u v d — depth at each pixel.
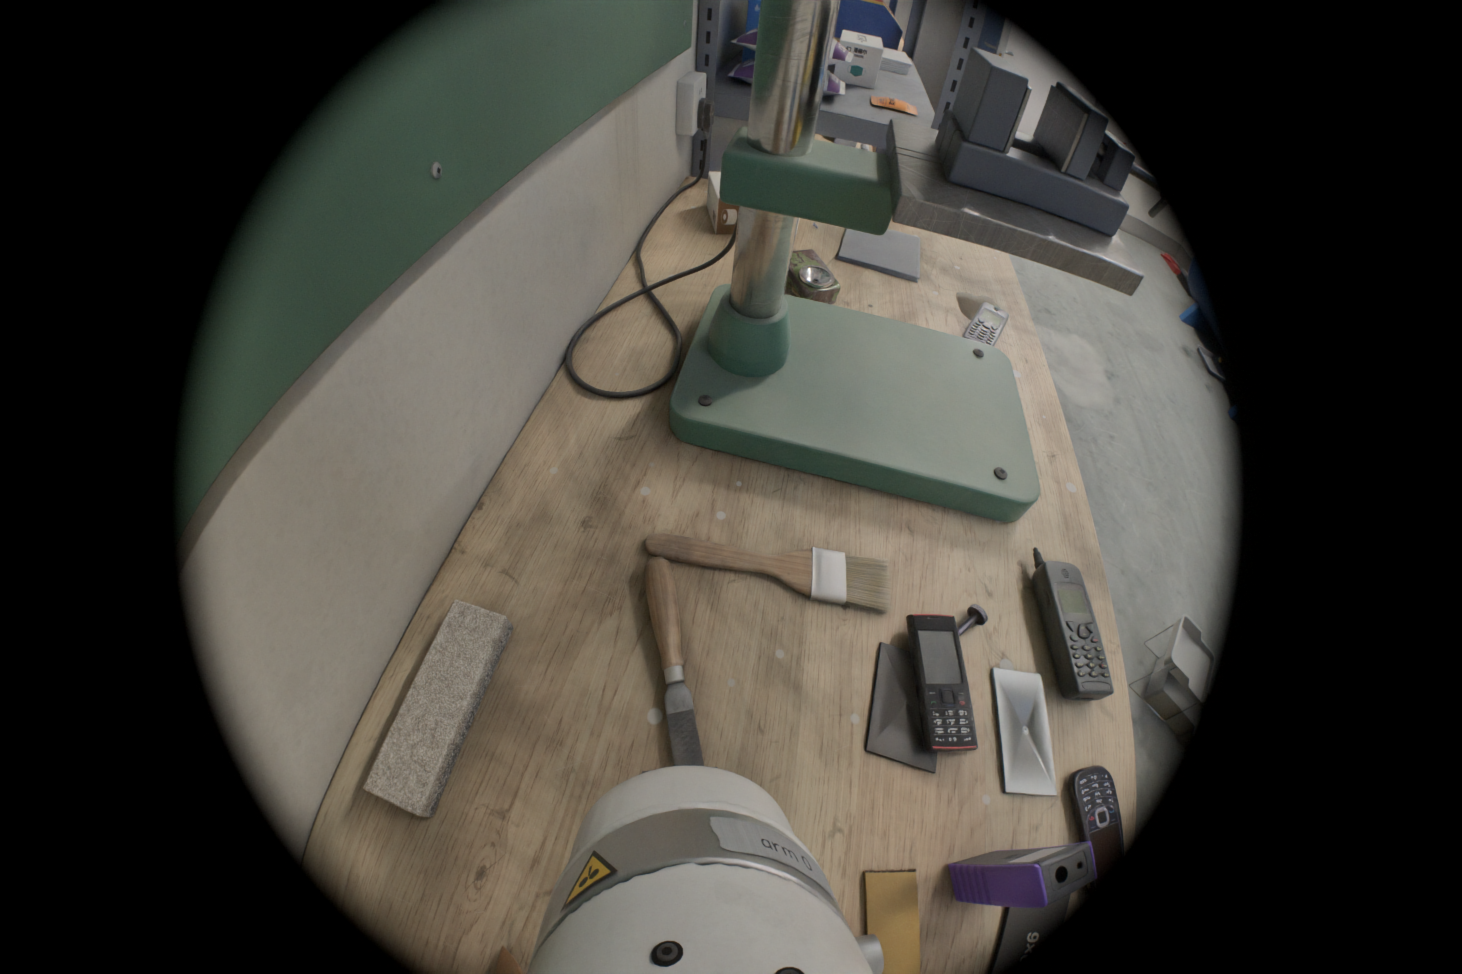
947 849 0.323
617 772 0.344
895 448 0.491
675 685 0.370
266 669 0.255
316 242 0.207
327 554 0.296
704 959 0.064
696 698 0.378
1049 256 0.312
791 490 0.501
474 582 0.420
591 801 0.331
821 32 0.305
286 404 0.243
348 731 0.340
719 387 0.524
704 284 0.707
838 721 0.375
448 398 0.394
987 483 0.473
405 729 0.324
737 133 0.403
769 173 0.377
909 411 0.524
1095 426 1.919
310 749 0.299
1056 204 0.323
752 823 0.105
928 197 0.316
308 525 0.276
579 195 0.533
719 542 0.460
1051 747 0.362
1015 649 0.416
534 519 0.461
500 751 0.345
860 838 0.327
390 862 0.292
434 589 0.413
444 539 0.432
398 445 0.346
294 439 0.253
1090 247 0.305
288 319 0.204
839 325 0.605
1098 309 2.512
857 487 0.510
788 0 0.288
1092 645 0.391
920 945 0.286
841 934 0.080
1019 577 0.459
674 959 0.064
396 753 0.314
